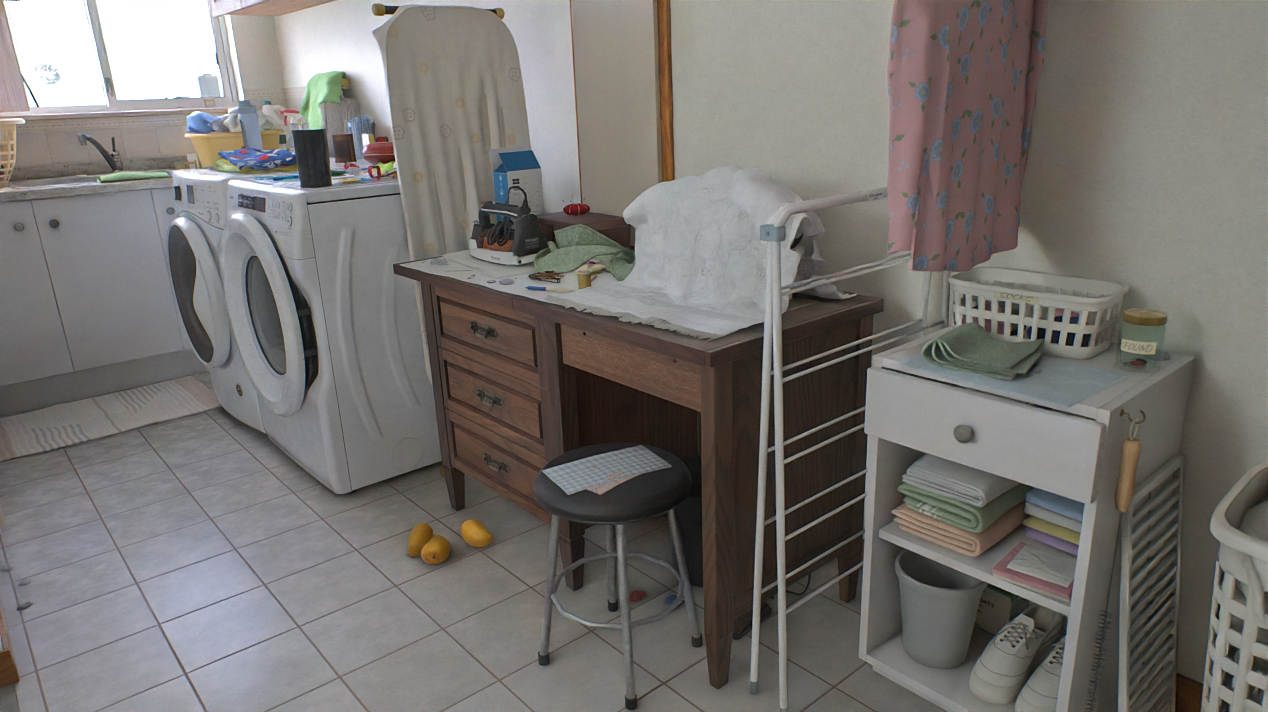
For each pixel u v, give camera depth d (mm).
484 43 2604
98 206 3557
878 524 1651
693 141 2296
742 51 2097
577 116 2627
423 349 2736
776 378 1464
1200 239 1438
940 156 1268
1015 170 1511
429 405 2793
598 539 2370
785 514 1659
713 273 1796
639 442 2163
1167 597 1542
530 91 2817
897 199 1284
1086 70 1513
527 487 2172
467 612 2057
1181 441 1533
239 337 2909
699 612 2021
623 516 1599
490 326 2129
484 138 2657
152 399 3651
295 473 2873
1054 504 1536
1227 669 1233
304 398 2726
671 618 2002
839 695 1728
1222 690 1248
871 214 1921
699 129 2269
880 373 1517
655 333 1632
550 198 2869
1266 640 1211
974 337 1505
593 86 2510
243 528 2512
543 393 2006
